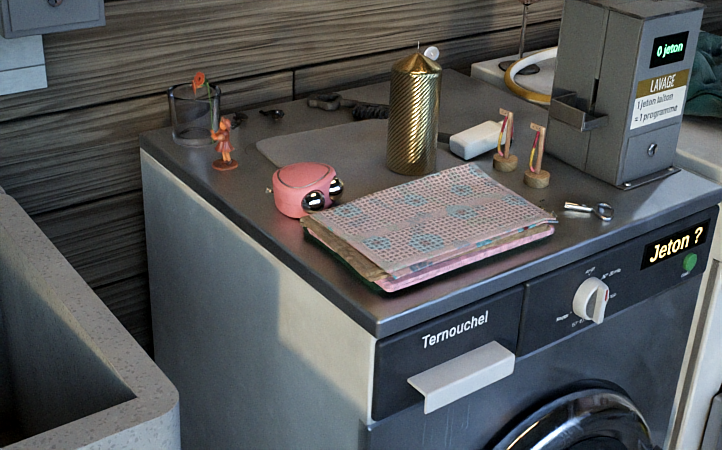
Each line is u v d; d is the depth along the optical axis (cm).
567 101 125.3
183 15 136.3
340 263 103.4
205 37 139.9
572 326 115.9
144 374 85.8
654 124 124.4
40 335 106.1
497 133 131.1
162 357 147.1
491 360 103.4
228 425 131.6
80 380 96.7
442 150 131.6
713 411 149.9
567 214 116.7
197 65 140.8
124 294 148.1
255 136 134.3
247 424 126.0
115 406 81.6
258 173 123.2
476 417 111.2
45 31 110.3
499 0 174.4
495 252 105.0
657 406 139.4
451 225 106.4
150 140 131.4
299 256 104.4
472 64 169.3
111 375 87.7
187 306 133.7
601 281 113.9
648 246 119.7
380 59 162.2
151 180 133.7
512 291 105.7
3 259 112.7
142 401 82.3
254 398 122.2
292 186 110.9
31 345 110.6
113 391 88.3
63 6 110.3
